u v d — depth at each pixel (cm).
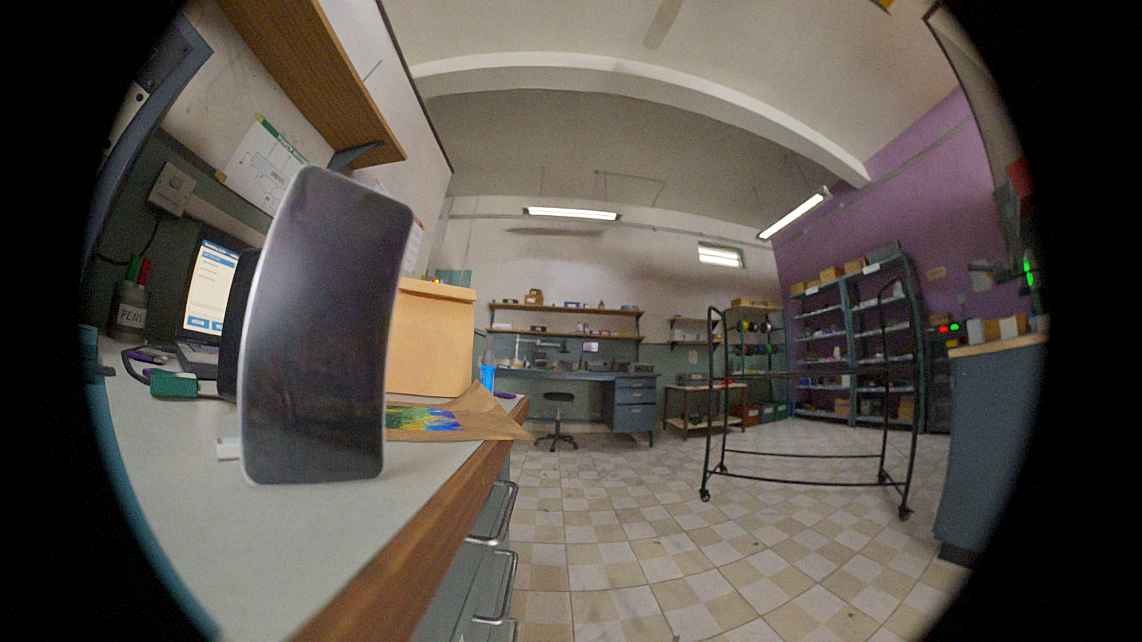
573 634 38.4
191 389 6.2
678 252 357.8
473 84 157.6
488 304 302.4
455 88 159.0
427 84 149.8
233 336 10.1
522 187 345.6
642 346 324.1
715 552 69.0
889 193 135.5
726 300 345.0
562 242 351.4
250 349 5.8
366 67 52.9
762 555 57.6
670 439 254.9
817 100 127.3
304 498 5.9
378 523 6.6
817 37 73.1
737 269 358.3
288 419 6.8
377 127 50.8
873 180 154.5
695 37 119.5
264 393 6.1
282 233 7.2
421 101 94.2
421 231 125.0
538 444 236.4
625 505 122.4
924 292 104.7
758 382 318.6
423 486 10.7
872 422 152.4
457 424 24.1
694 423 253.2
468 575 15.9
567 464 190.0
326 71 29.0
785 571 43.9
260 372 6.1
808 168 214.8
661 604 47.6
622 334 301.2
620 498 131.4
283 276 7.4
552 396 237.4
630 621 42.2
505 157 284.5
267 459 5.5
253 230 31.8
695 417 262.7
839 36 60.3
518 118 225.3
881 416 130.4
